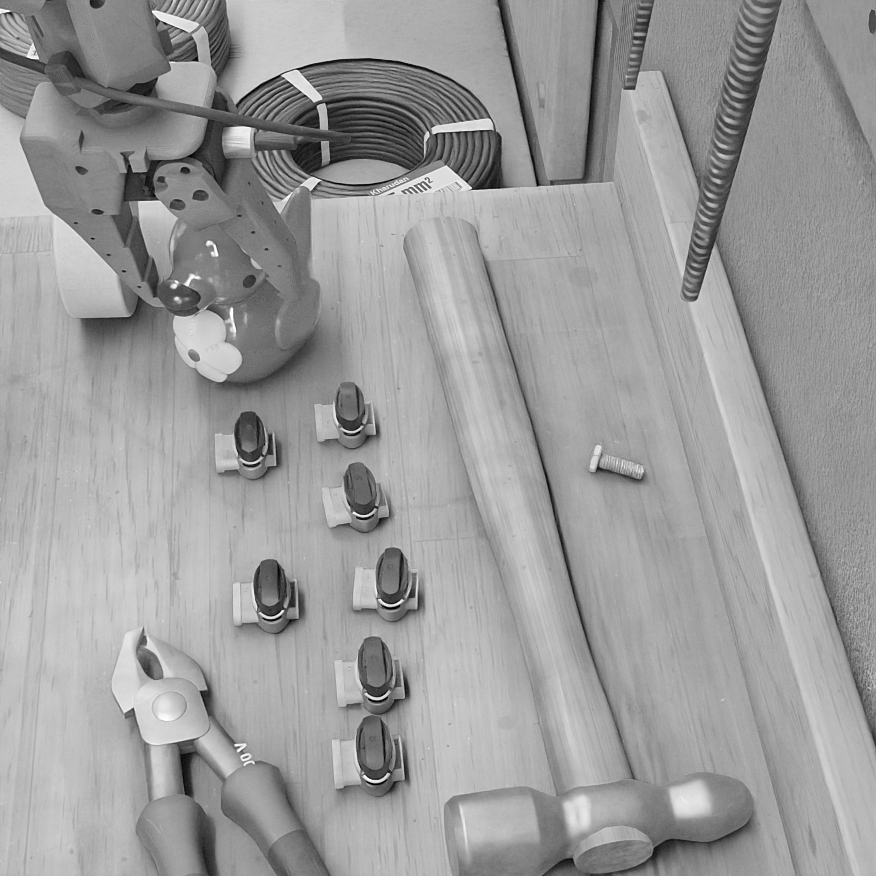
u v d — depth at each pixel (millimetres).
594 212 769
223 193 587
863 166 493
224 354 665
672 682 593
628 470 654
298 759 572
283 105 1139
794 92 558
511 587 601
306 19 1304
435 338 688
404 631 608
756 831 553
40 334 714
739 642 595
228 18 1304
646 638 606
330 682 593
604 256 749
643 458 666
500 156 1138
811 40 536
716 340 625
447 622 611
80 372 699
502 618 612
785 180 576
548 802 532
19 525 642
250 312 664
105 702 588
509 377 667
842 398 528
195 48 1202
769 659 555
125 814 557
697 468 644
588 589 621
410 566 629
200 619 612
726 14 639
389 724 581
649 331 716
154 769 554
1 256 748
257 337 666
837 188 519
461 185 1075
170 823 534
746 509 572
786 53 564
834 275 528
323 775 568
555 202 774
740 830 553
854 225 505
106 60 535
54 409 684
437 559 631
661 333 695
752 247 625
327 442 672
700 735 578
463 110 1136
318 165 1174
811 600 543
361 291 733
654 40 771
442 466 663
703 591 621
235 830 553
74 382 695
